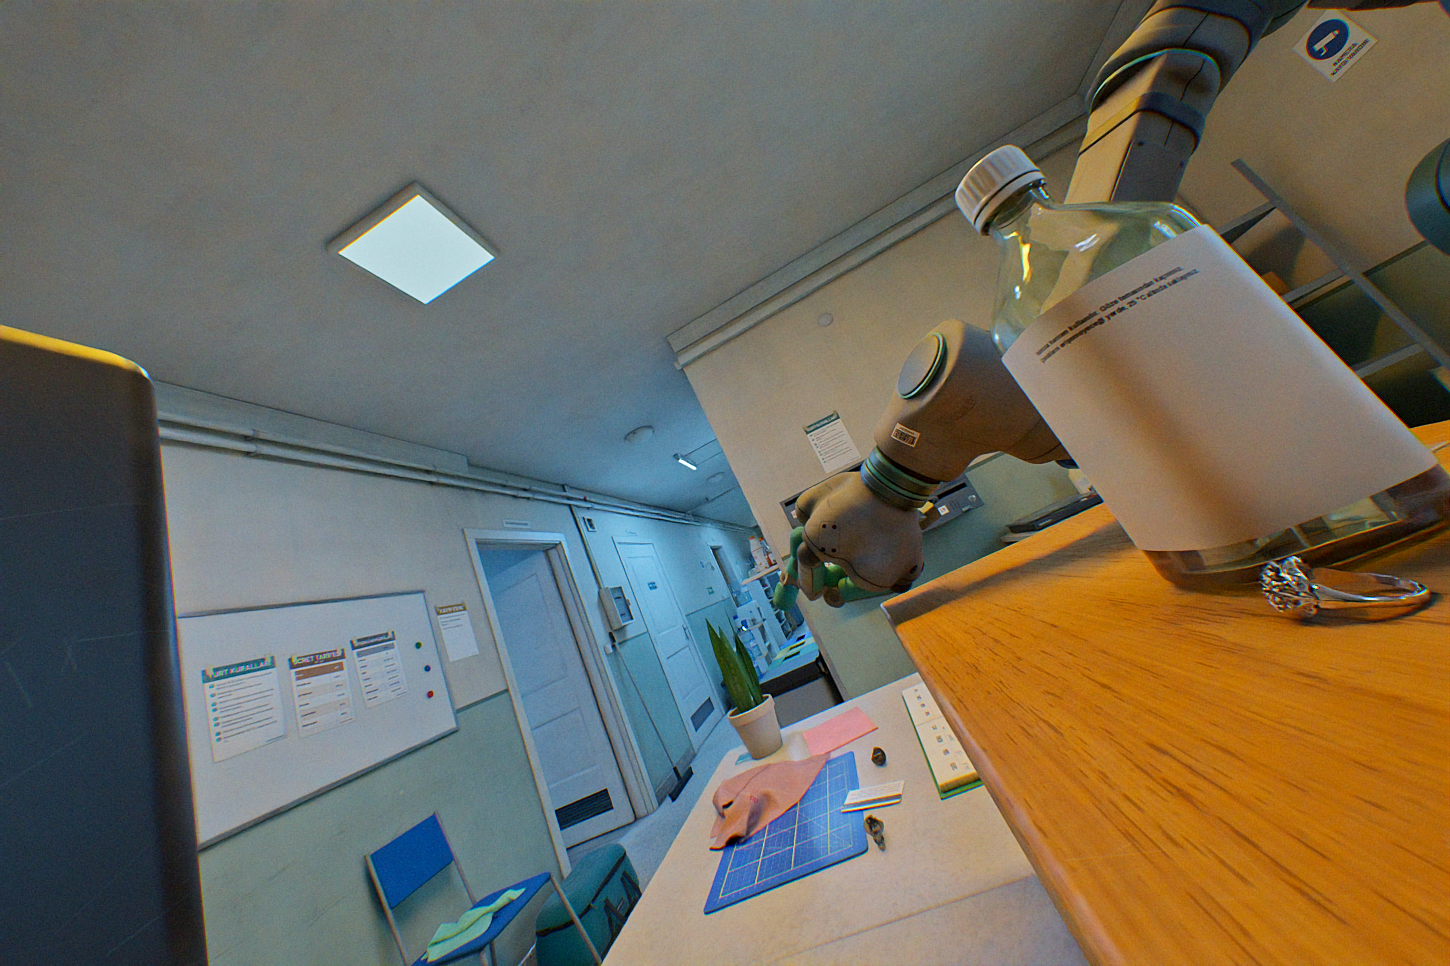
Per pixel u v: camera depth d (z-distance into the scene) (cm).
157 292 152.2
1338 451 13.7
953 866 46.4
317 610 198.0
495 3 124.7
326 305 181.1
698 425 459.2
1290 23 173.5
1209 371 14.9
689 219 219.9
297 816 161.5
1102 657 15.4
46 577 5.5
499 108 146.7
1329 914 6.0
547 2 129.0
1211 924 6.5
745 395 286.0
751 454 278.3
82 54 103.6
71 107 109.7
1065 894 8.0
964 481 219.9
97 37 102.4
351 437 251.7
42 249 130.3
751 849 66.4
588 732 354.3
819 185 236.2
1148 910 7.0
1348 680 9.6
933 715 79.0
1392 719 8.2
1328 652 10.6
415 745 207.2
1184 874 7.3
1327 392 14.0
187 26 106.3
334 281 173.9
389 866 173.2
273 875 149.5
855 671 242.3
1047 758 11.6
